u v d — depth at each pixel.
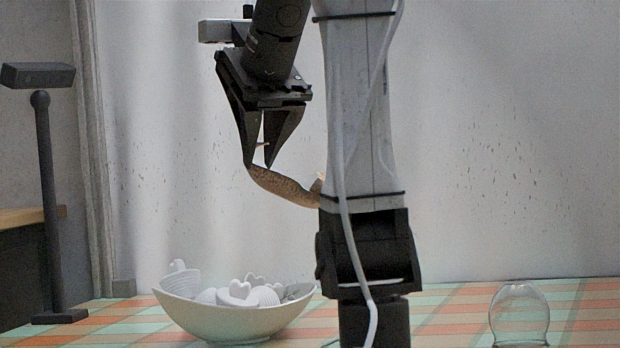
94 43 2.050
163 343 1.604
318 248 1.249
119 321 1.824
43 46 2.285
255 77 1.514
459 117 1.929
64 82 1.857
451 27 1.911
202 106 2.032
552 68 1.882
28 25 2.286
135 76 2.065
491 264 1.932
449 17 1.908
